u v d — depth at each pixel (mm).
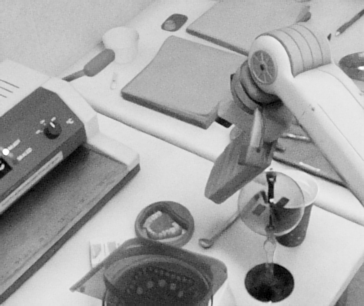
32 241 1245
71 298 1217
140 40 1734
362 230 1283
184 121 1516
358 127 810
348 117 815
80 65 1677
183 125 1509
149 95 1546
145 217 1313
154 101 1533
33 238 1249
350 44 1674
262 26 1715
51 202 1307
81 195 1315
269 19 1727
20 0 1482
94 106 1585
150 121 1524
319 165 1398
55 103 1352
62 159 1348
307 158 1413
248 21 1733
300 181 1241
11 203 1275
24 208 1300
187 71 1594
